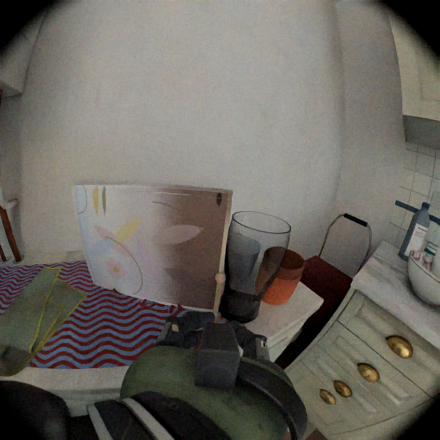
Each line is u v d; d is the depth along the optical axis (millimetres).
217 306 208
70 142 259
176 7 185
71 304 201
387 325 233
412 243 359
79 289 240
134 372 51
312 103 529
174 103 342
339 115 643
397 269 334
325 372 380
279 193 620
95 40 160
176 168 418
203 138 417
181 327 121
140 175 382
